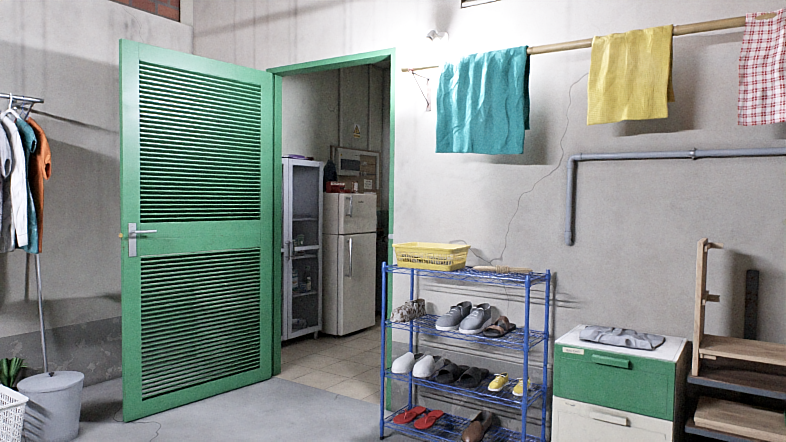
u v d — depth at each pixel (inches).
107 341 141.60
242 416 120.41
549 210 102.57
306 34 134.78
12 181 103.19
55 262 130.21
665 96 83.89
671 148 90.82
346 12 127.65
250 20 145.64
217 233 130.70
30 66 124.07
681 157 90.05
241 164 135.31
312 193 186.66
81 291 135.57
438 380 102.24
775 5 82.36
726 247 86.94
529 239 104.92
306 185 178.43
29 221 105.92
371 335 192.50
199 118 126.24
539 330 104.43
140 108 115.20
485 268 100.84
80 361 136.05
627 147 94.61
